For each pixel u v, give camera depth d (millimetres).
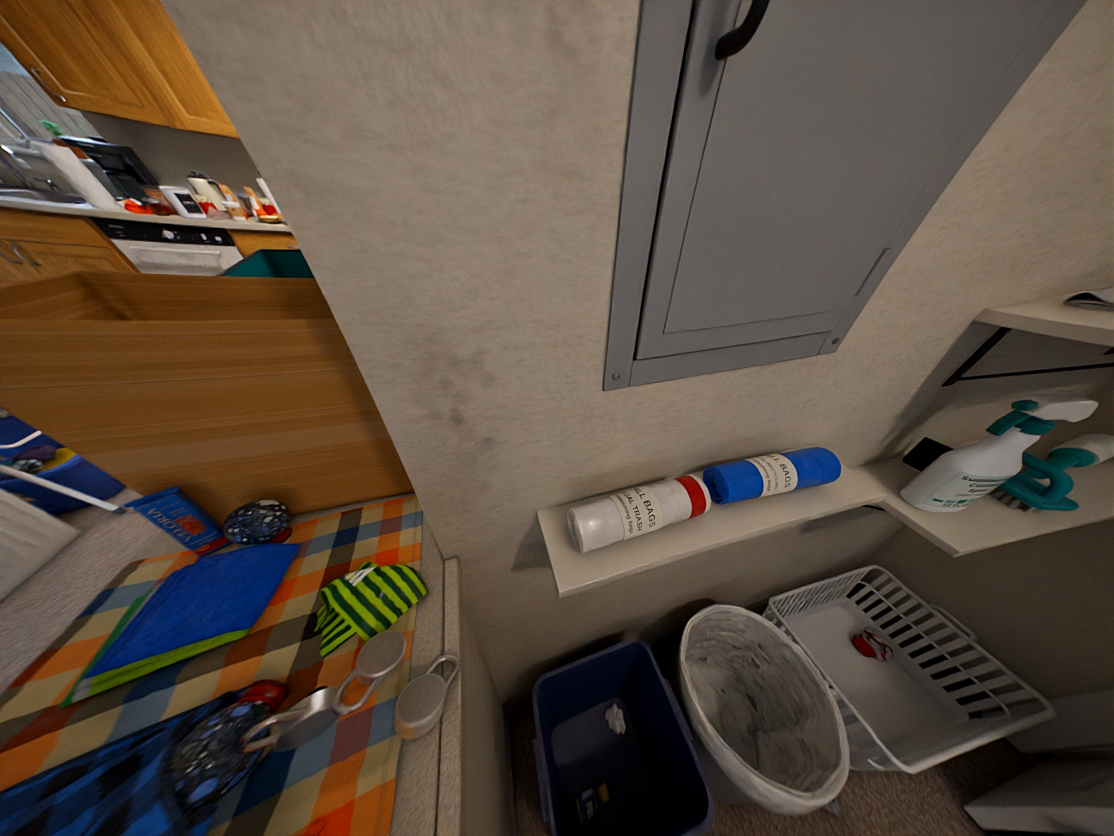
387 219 243
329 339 416
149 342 381
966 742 891
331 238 241
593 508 438
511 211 262
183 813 300
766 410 535
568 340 345
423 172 234
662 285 331
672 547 463
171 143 2814
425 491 411
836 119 292
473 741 527
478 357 326
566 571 432
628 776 981
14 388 386
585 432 437
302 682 395
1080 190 447
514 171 248
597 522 425
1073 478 766
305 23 192
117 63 2404
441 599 461
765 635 946
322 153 217
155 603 444
